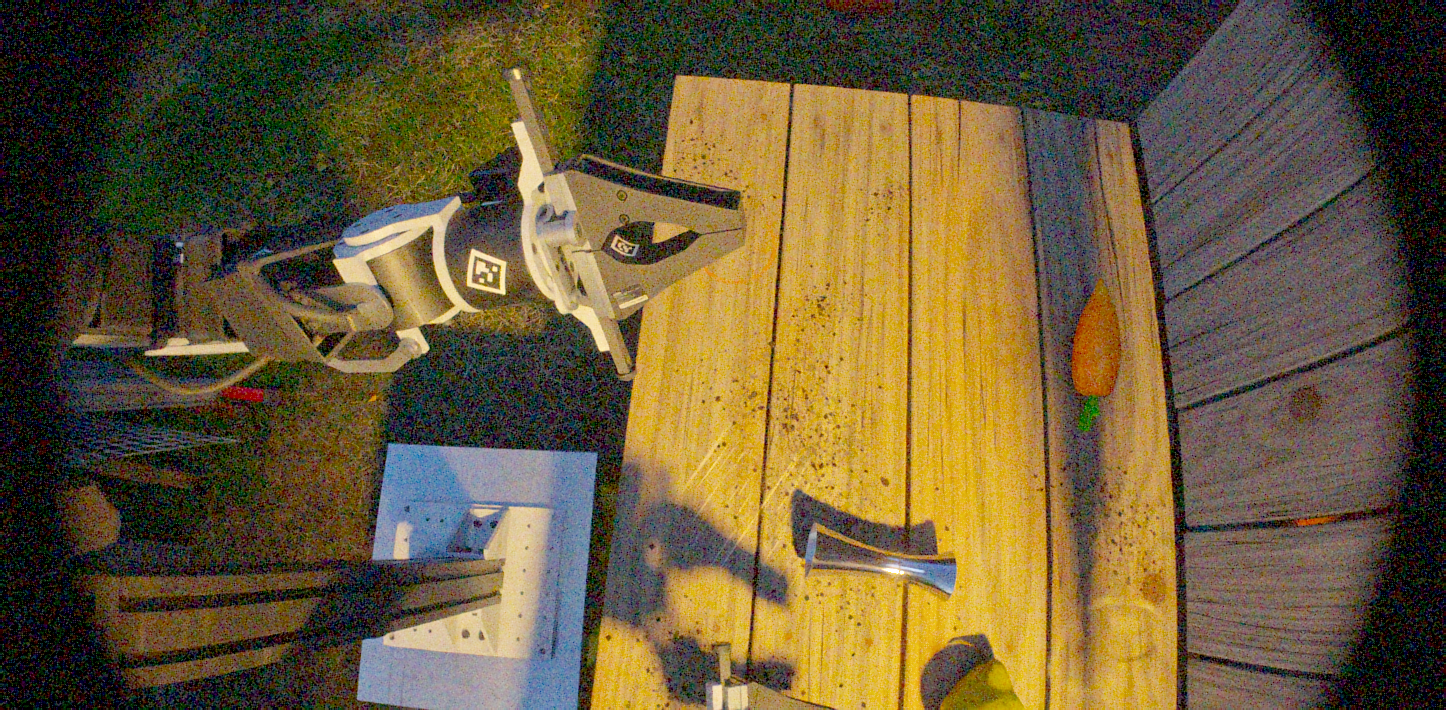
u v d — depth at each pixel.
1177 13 1.701
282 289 0.309
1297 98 0.390
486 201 0.359
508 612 0.788
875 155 0.610
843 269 0.576
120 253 0.269
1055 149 0.614
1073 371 0.531
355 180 1.512
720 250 0.297
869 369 0.549
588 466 0.851
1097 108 1.587
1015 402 0.541
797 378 0.546
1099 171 0.611
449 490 0.841
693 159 0.606
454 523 0.819
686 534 0.509
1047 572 0.509
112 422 1.275
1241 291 0.457
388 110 1.568
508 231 0.291
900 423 0.535
